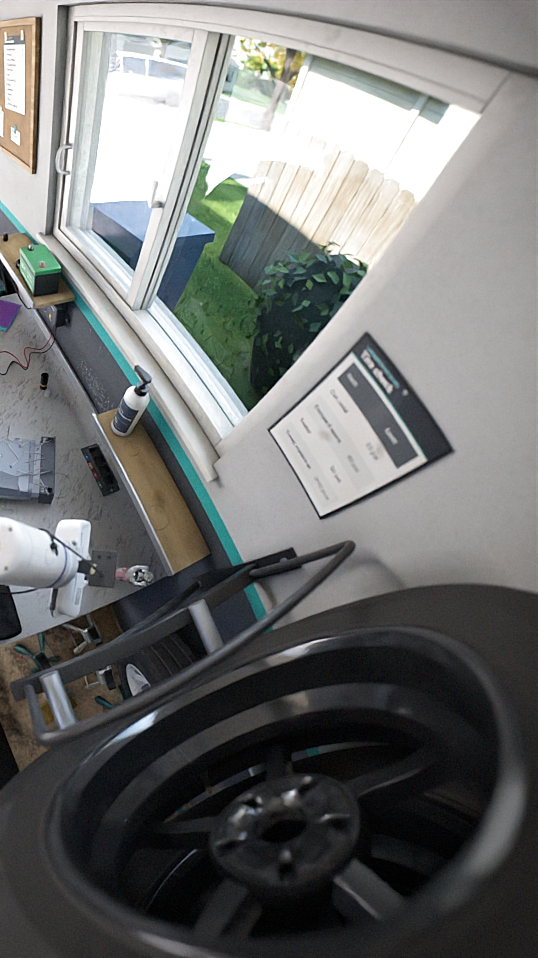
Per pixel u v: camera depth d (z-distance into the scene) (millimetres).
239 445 582
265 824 167
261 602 577
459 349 174
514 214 91
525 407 118
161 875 223
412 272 202
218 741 321
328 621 315
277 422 473
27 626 891
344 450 354
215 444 690
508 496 137
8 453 1052
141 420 929
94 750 334
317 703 263
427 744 125
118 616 1559
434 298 187
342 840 98
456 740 89
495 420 147
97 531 1027
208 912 104
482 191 107
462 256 145
